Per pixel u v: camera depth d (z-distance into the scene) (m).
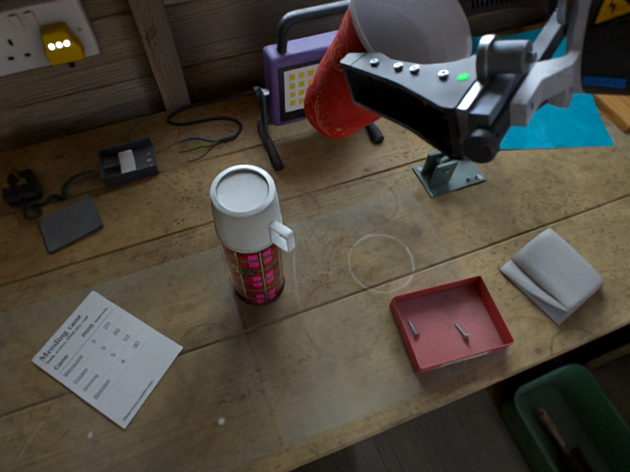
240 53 0.727
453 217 0.606
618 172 0.652
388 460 1.199
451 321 0.521
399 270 0.561
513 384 1.310
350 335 0.515
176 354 0.499
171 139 0.680
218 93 0.780
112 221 0.598
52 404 0.470
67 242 0.574
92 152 0.665
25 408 0.470
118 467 0.439
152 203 0.614
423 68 0.184
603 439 1.179
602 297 0.543
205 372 0.491
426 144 0.678
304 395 0.478
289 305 0.535
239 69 0.754
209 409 0.470
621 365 1.243
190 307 0.532
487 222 0.602
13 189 0.598
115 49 0.643
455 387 0.484
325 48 0.547
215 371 0.492
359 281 0.552
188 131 0.689
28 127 0.698
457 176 0.641
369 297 0.541
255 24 0.692
